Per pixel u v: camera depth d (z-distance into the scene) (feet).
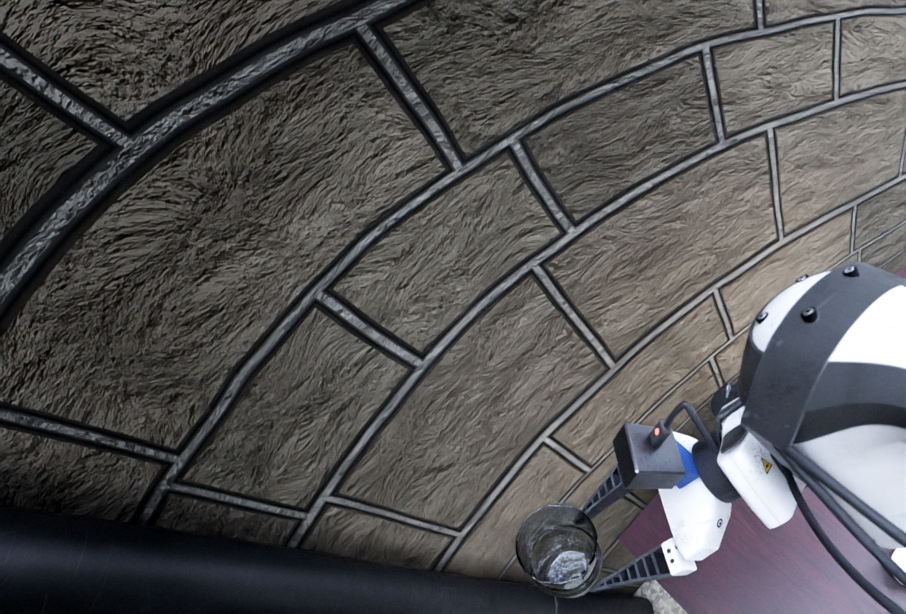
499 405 1.560
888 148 2.219
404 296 0.865
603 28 0.692
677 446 0.870
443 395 1.252
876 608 2.118
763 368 0.462
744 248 2.148
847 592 2.143
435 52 0.462
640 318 1.961
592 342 1.808
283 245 0.476
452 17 0.429
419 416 1.199
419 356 1.052
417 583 1.394
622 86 0.901
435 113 0.571
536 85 0.710
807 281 0.491
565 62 0.710
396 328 0.907
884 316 0.414
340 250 0.606
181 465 0.468
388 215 0.660
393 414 1.082
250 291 0.462
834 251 2.865
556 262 1.307
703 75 1.058
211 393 0.480
